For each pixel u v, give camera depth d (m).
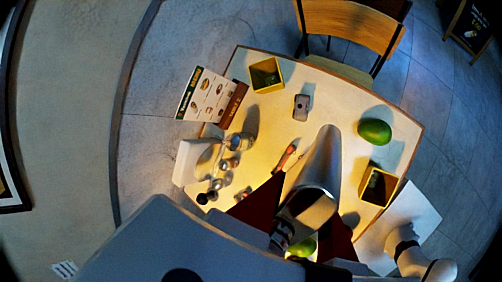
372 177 0.326
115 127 0.309
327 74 0.383
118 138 0.336
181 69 0.412
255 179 0.504
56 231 0.158
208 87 0.392
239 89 0.478
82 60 0.166
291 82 0.436
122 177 0.391
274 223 0.068
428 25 0.418
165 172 0.564
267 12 0.554
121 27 0.203
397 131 0.290
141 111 0.369
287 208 0.060
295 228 0.062
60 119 0.166
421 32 0.497
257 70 0.433
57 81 0.130
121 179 0.389
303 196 0.054
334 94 0.378
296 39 0.928
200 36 0.396
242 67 0.513
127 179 0.412
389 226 0.389
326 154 0.071
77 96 0.190
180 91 0.453
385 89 0.797
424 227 0.284
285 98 0.448
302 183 0.054
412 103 0.683
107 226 0.371
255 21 0.537
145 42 0.276
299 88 0.426
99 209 0.329
